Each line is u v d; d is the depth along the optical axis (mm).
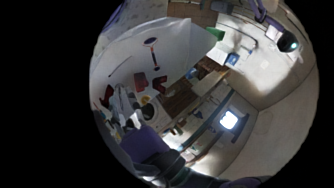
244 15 822
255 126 1583
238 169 614
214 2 755
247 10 723
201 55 478
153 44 179
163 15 167
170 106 1112
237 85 2155
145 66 214
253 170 333
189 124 1524
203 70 1920
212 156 1108
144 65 208
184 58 371
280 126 702
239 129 1586
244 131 1558
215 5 803
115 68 99
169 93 1404
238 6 764
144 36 139
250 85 1805
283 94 1076
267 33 643
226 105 1973
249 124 1693
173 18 168
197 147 1222
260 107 1867
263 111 1736
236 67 1838
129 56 134
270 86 1335
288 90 916
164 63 287
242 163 731
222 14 1133
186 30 249
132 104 74
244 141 1374
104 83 64
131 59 146
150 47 177
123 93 153
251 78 1675
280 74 994
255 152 771
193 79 2321
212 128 1427
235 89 2305
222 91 2234
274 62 1006
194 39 325
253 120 1779
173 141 1202
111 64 78
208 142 1330
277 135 616
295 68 588
